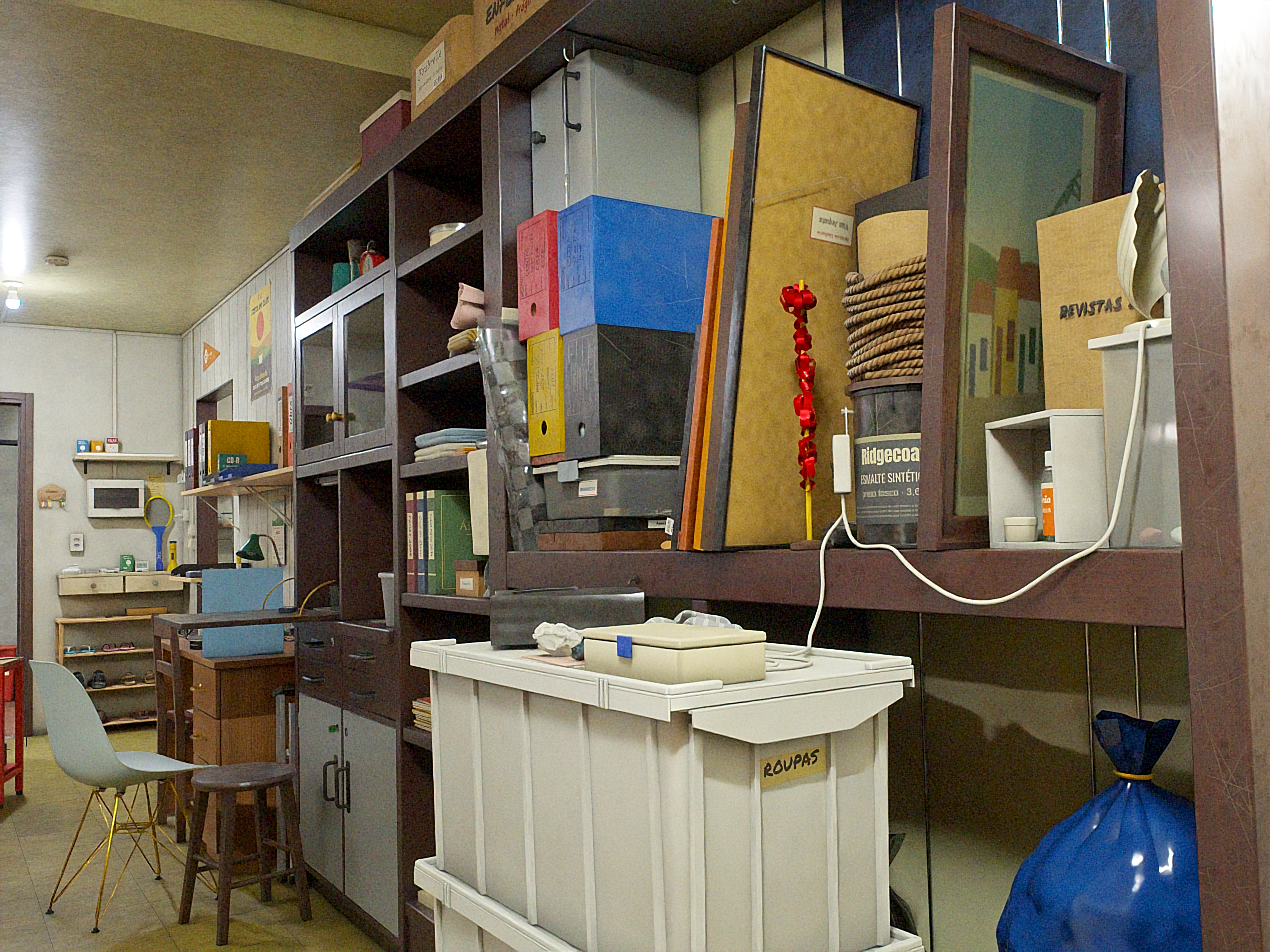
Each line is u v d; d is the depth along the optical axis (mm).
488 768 1504
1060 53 1457
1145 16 1530
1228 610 1058
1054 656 1646
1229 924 1055
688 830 1148
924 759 1855
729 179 1708
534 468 2294
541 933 1346
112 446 7107
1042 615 1235
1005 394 1446
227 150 3977
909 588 1403
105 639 7080
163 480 7322
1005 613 1278
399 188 2984
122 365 7226
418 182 3015
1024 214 1455
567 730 1323
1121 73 1533
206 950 3137
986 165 1408
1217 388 1069
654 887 1161
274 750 3939
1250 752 1041
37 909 3531
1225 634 1060
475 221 2539
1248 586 1053
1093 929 1249
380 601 3395
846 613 1941
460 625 3010
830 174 1750
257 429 5451
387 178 3058
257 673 3921
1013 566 1269
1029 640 1684
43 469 6941
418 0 3191
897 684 1294
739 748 1190
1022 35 1408
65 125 3705
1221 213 1067
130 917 3432
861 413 1518
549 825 1363
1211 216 1075
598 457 2103
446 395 3025
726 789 1178
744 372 1679
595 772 1270
